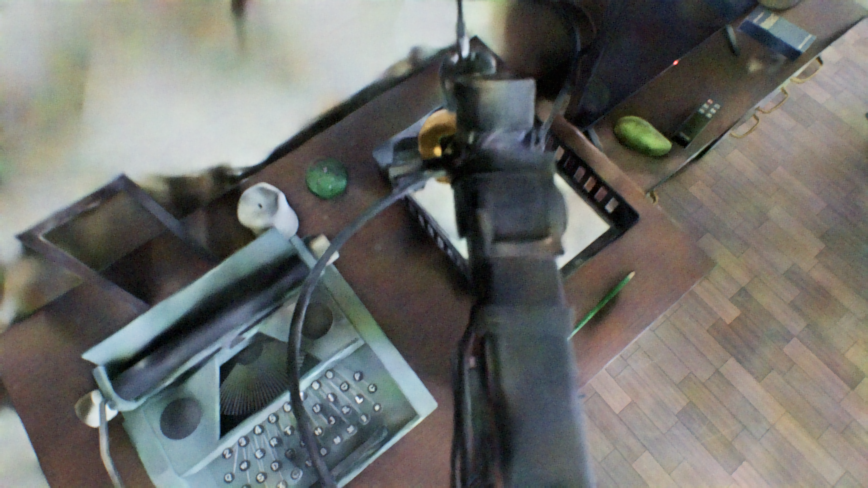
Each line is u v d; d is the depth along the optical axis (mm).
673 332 1461
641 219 728
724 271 1532
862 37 1884
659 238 717
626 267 700
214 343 563
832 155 1689
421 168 456
